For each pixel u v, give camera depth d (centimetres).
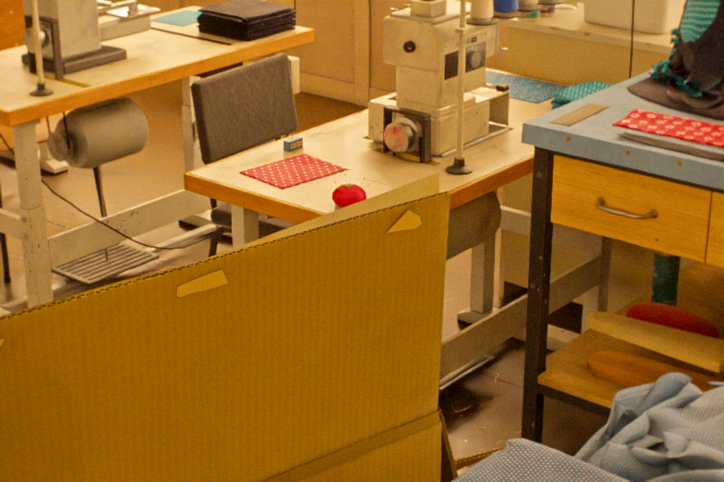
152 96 651.9
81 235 403.9
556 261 422.2
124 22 420.6
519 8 326.0
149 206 422.2
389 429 127.7
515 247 430.5
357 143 341.3
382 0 613.8
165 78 406.5
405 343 125.0
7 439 101.6
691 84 333.5
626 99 328.3
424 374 128.0
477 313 417.0
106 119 407.9
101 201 440.5
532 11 324.5
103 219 409.1
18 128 379.4
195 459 113.9
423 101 328.3
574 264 418.2
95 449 106.9
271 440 118.7
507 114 350.6
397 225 119.1
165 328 107.3
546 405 375.1
